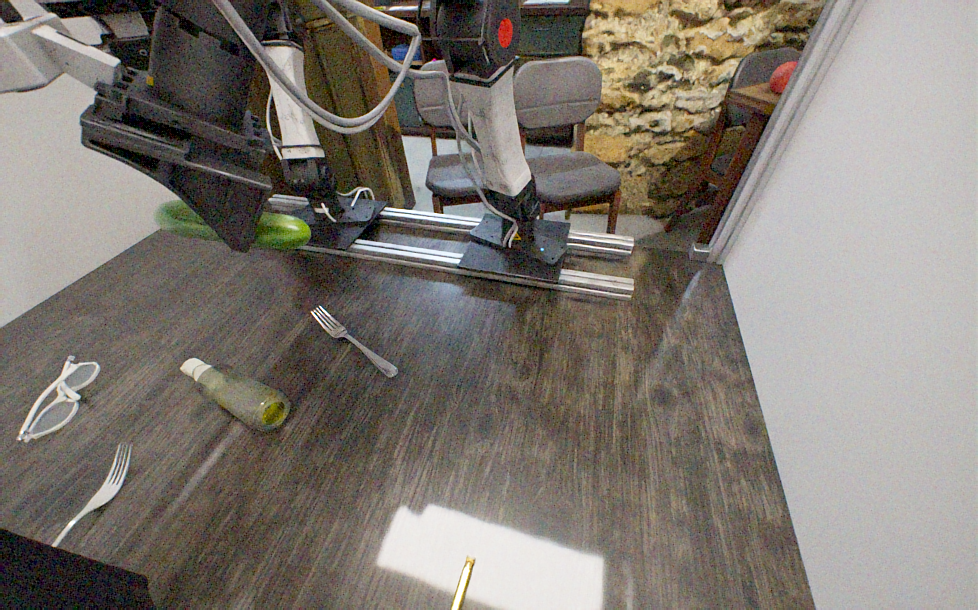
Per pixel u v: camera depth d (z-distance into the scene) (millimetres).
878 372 324
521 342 596
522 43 2477
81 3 290
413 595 369
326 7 323
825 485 362
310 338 622
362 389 545
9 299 679
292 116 671
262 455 480
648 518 409
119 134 220
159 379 574
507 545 396
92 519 433
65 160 720
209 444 494
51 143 698
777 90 1172
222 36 235
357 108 1641
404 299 681
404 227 857
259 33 253
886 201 347
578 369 554
